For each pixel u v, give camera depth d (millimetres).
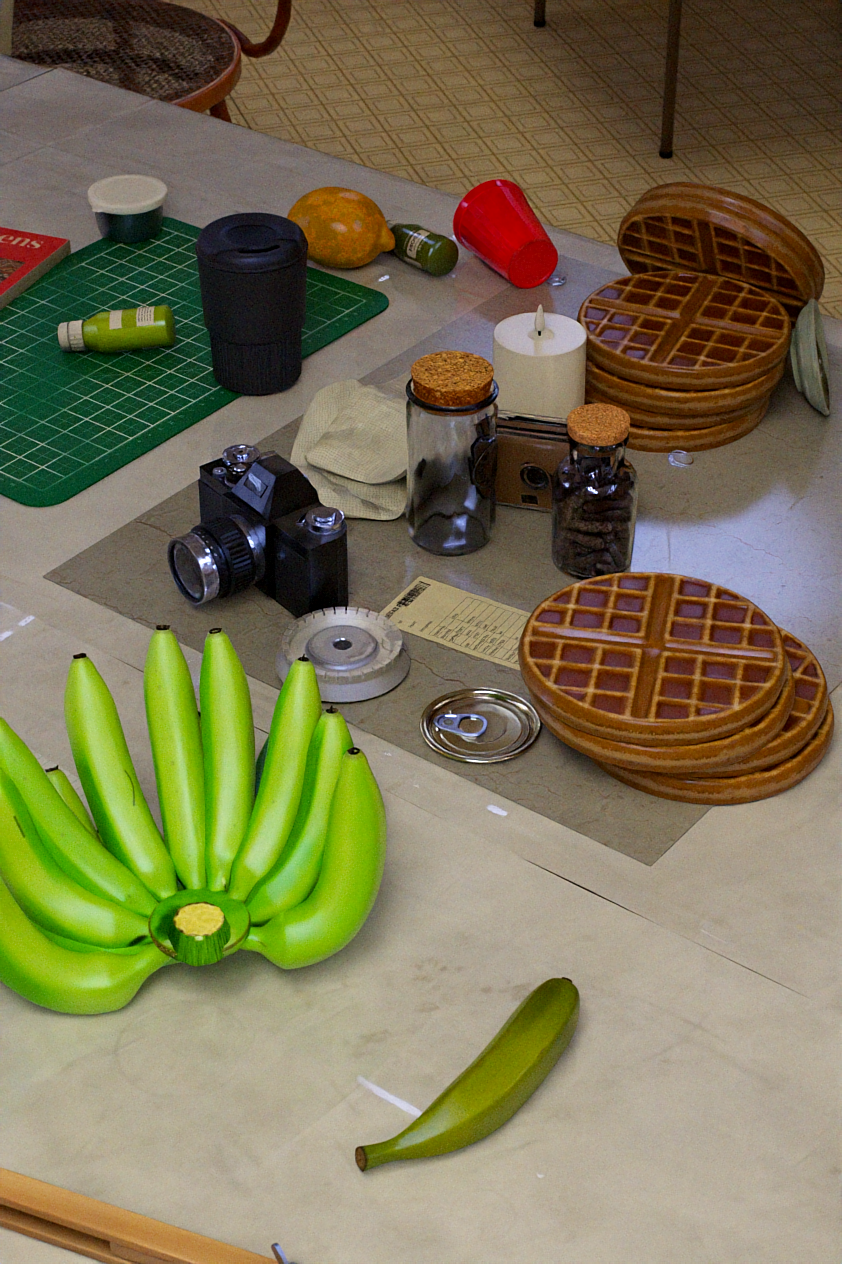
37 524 1800
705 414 1869
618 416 1686
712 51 4577
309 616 1658
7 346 2028
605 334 1895
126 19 3449
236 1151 1281
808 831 1503
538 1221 1241
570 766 1553
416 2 4795
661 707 1484
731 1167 1271
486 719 1593
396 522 1798
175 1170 1269
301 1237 1232
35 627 1685
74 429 1912
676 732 1472
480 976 1393
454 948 1413
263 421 1929
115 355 2015
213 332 1932
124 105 2472
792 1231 1235
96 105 2472
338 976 1393
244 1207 1248
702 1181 1263
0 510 1817
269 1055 1340
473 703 1607
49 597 1719
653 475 1855
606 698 1492
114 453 1881
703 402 1852
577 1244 1228
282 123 4284
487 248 2114
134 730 1589
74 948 1371
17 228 2227
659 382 1853
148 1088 1319
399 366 2000
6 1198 1219
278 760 1385
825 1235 1233
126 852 1381
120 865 1378
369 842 1351
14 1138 1288
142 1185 1260
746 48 4591
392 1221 1241
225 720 1394
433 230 2224
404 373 1966
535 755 1563
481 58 4544
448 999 1377
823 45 4605
